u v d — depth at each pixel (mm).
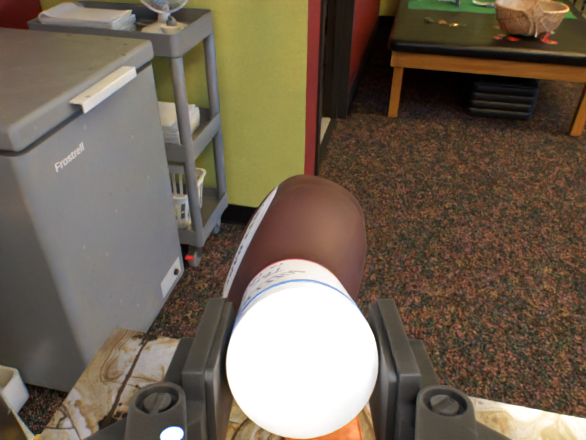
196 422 113
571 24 3138
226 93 1893
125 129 1363
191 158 1707
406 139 2922
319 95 2060
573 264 2036
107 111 1268
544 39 2868
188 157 1700
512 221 2272
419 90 3537
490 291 1904
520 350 1677
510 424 591
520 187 2508
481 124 3095
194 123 1858
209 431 123
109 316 1419
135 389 625
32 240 1128
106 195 1317
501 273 1987
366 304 1843
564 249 2113
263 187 2100
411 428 112
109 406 605
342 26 2815
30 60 1271
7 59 1276
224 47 1792
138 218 1504
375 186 2502
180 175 2073
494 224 2252
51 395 1522
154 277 1667
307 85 1830
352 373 132
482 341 1707
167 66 1885
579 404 1514
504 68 2819
